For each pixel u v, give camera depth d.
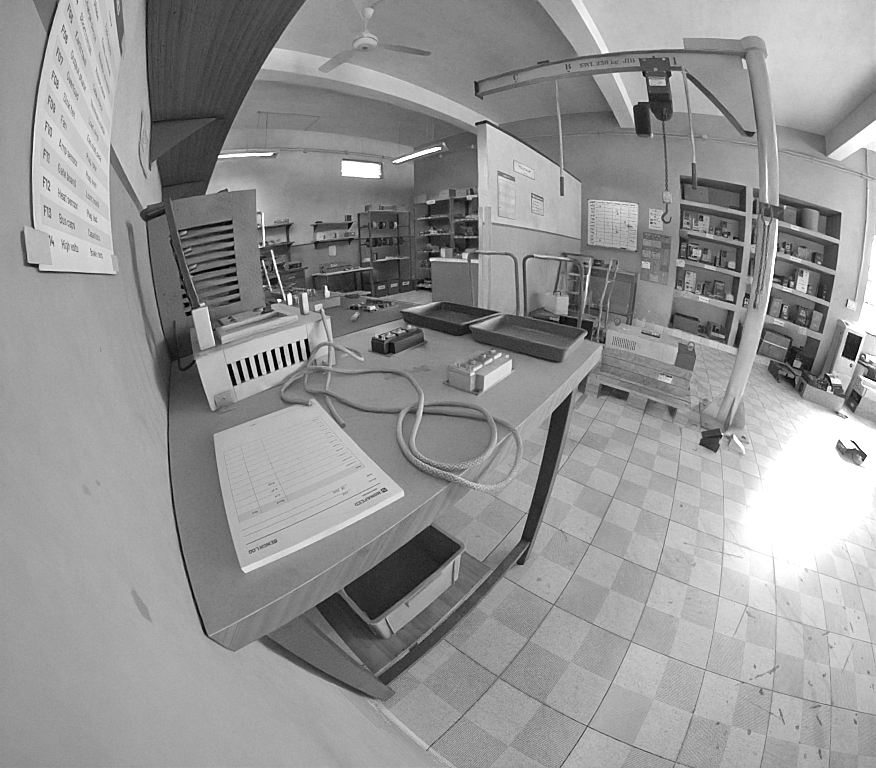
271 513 0.201
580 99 2.682
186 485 0.218
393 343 0.530
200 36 0.179
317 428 0.317
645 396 1.694
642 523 0.967
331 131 3.976
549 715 0.392
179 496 0.203
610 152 3.114
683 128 2.216
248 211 0.599
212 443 0.287
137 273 0.304
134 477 0.131
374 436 0.318
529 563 0.897
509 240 2.569
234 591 0.136
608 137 3.020
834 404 1.295
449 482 0.255
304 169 4.018
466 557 0.765
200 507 0.198
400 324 0.730
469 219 4.744
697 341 3.209
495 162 2.125
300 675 0.201
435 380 0.443
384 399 0.393
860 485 0.542
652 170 2.824
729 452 1.233
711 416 1.574
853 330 1.180
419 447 0.301
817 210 1.383
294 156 3.785
